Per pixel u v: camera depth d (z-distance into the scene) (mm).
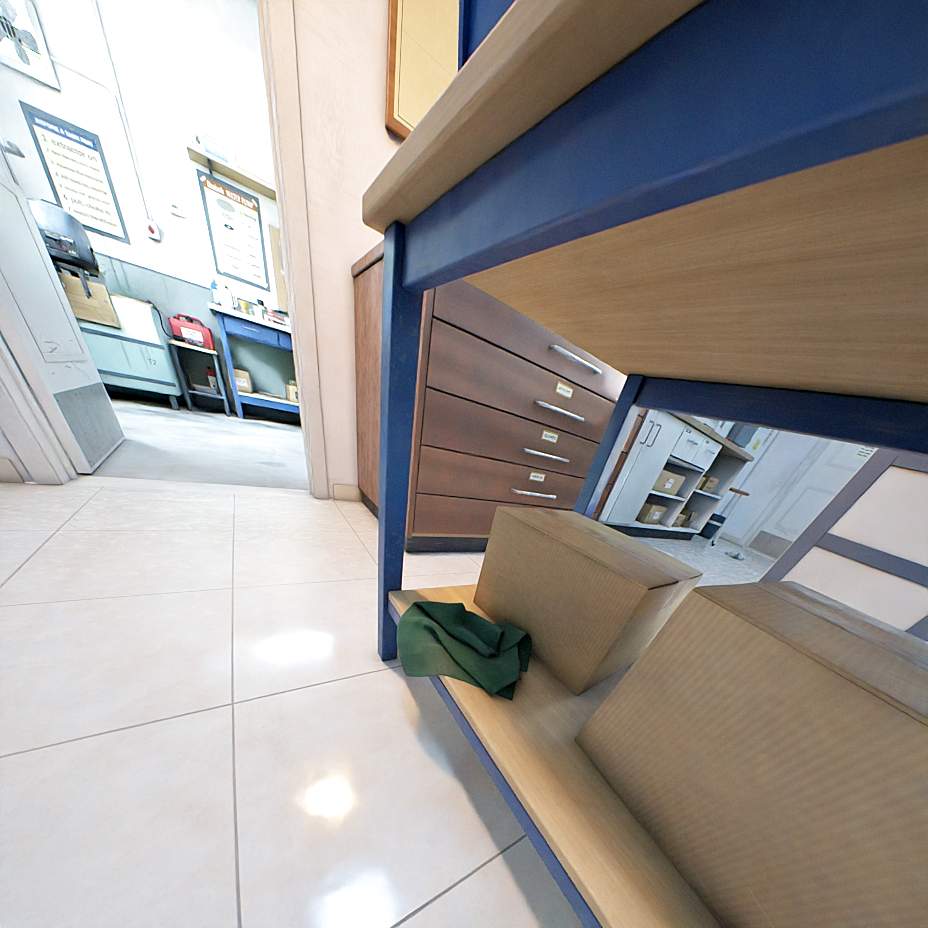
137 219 2336
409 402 392
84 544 790
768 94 90
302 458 2192
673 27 104
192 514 1076
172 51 1962
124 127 2059
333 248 1017
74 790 374
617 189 132
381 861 397
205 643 618
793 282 217
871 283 194
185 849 357
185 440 1908
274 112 802
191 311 2796
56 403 1011
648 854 291
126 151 2123
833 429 381
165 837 361
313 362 1180
